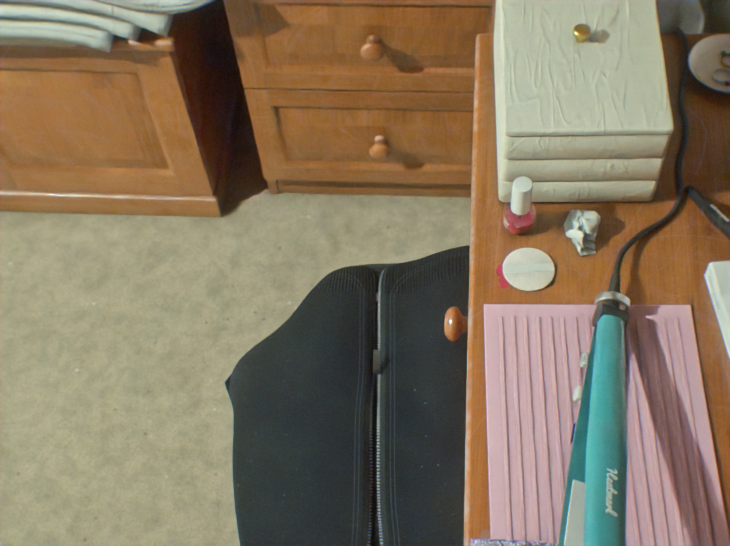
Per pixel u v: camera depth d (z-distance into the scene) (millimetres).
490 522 940
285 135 1943
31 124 1904
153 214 2093
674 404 992
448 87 1797
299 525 1205
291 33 1719
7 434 1854
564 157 1064
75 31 1650
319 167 2003
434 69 1772
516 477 961
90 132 1910
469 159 1960
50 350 1942
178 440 1830
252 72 1799
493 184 1149
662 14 2010
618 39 1093
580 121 1036
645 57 1078
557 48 1091
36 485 1799
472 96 1812
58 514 1769
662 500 943
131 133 1904
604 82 1062
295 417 1297
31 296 2008
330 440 1274
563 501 931
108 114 1865
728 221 1070
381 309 1426
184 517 1754
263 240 2054
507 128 1036
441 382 1324
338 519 1206
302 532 1199
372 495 1230
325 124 1899
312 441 1271
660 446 971
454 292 1397
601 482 875
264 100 1855
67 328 1966
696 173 1144
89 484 1795
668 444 971
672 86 1213
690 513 935
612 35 1097
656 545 922
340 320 1407
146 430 1844
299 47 1744
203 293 1993
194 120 1889
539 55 1087
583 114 1041
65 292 2010
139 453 1821
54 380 1907
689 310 1048
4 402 1888
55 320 1976
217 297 1987
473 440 985
